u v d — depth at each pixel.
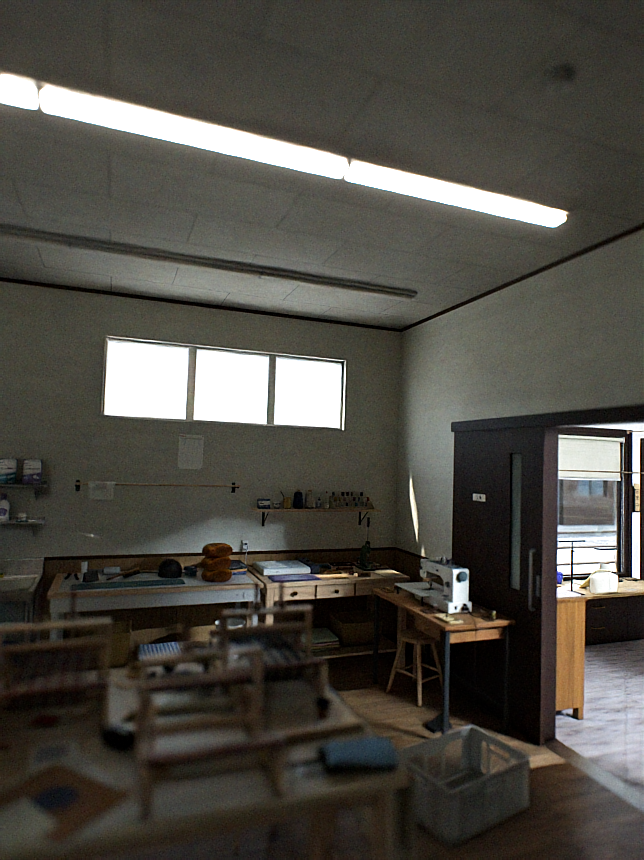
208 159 2.485
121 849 1.555
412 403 5.232
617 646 5.465
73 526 4.396
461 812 2.553
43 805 1.601
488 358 4.189
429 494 4.875
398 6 1.620
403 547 5.261
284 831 2.586
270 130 2.251
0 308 4.270
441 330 4.821
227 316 4.898
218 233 3.302
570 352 3.431
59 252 3.701
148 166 2.562
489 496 4.022
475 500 4.175
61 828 1.506
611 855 2.496
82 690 2.040
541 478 3.543
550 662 3.569
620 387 3.078
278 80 1.952
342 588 4.442
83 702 2.085
